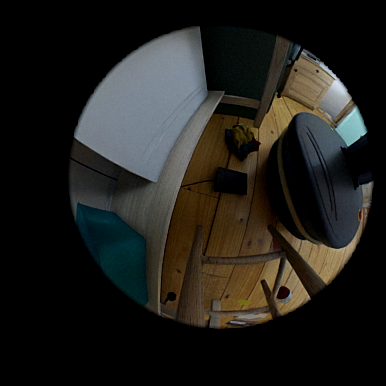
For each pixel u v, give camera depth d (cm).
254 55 16.3
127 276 5.7
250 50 14.5
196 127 26.2
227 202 37.4
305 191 13.8
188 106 24.1
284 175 21.5
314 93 47.1
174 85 14.5
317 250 24.7
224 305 18.0
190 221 35.0
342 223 8.4
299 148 15.3
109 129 6.2
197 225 34.4
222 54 18.6
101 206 16.4
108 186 20.4
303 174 14.2
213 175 41.3
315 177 12.7
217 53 18.2
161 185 20.4
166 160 22.7
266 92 28.0
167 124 18.8
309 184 12.9
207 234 33.2
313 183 12.5
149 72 7.0
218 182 33.1
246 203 37.0
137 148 12.7
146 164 16.1
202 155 44.9
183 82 16.5
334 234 8.2
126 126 8.9
